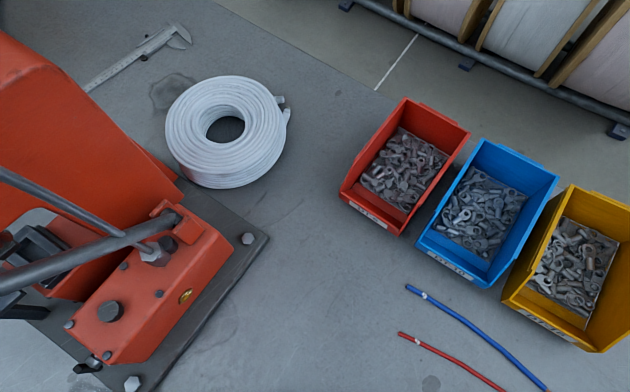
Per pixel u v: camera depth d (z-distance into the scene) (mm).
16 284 287
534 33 1388
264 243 540
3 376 502
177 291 446
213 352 501
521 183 550
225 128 626
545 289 506
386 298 520
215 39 695
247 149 545
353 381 484
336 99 643
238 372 491
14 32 702
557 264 525
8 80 295
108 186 425
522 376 484
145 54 677
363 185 577
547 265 524
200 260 453
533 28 1382
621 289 481
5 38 315
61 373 498
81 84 663
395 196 556
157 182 492
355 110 634
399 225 536
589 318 504
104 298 431
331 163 598
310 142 613
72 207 292
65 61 681
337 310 516
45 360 505
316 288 527
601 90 1374
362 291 524
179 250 449
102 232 458
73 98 337
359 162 529
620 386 482
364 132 618
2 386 498
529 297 514
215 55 682
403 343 499
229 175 545
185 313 504
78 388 491
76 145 364
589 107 1552
